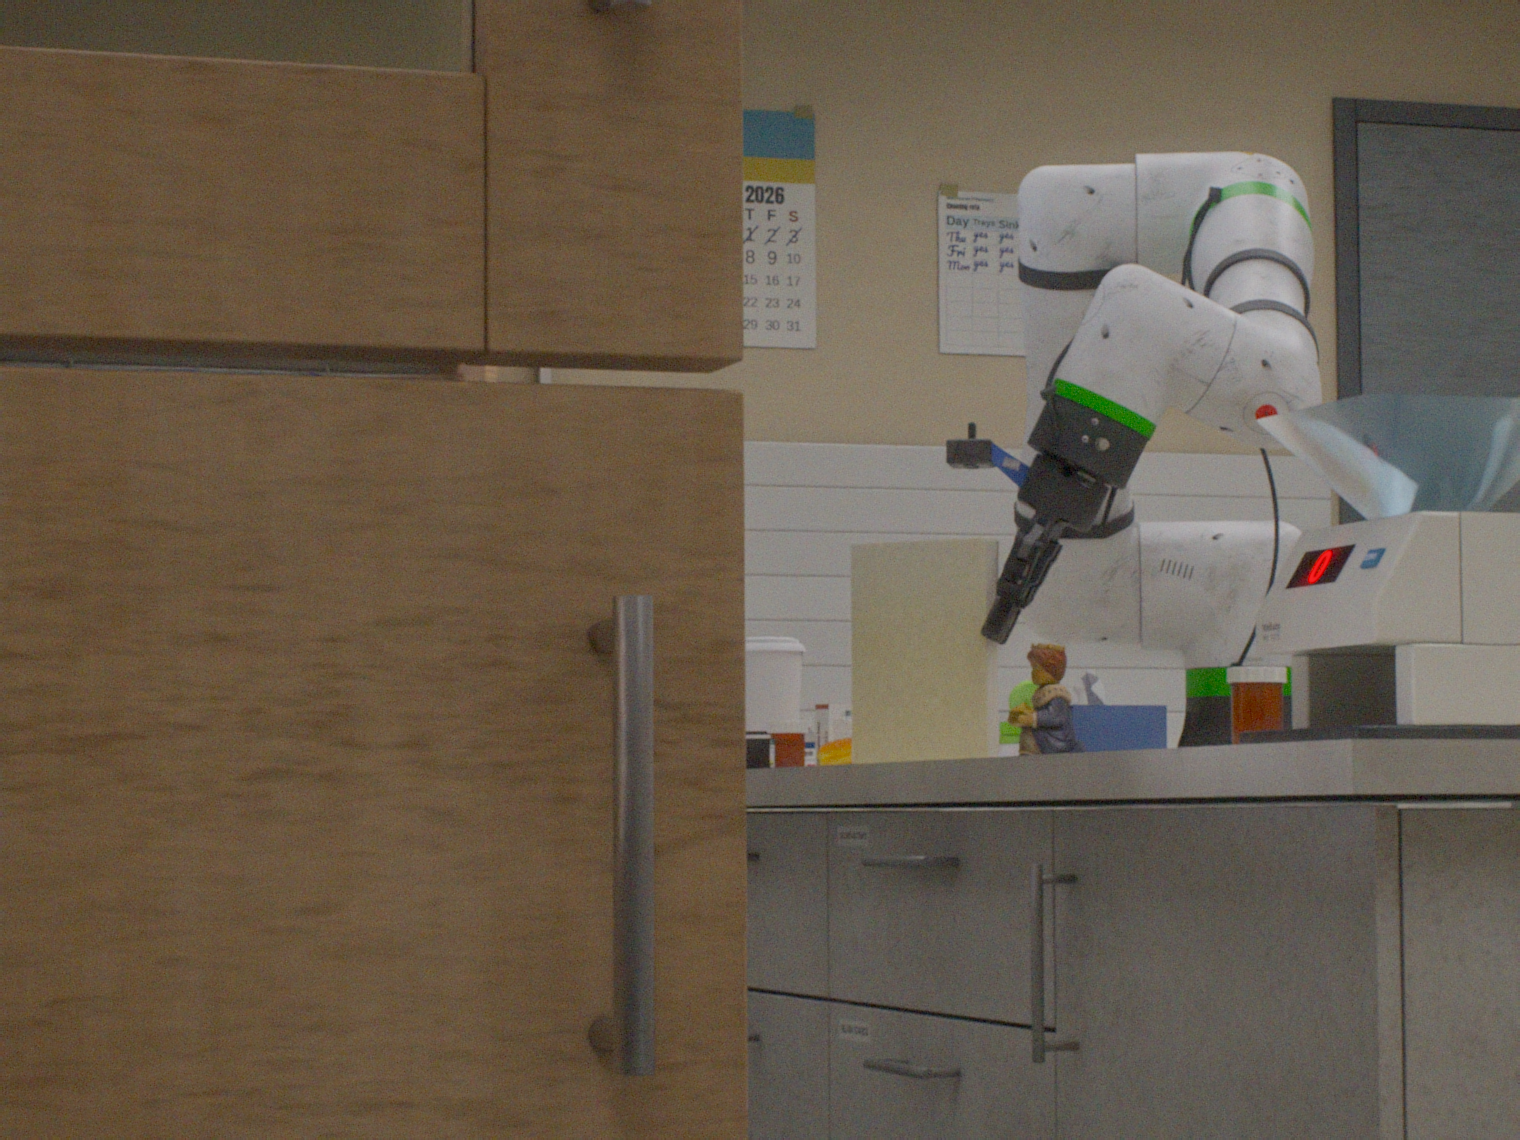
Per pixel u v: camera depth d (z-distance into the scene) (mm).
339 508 1299
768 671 4484
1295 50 6605
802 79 6318
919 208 6367
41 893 1259
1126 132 6494
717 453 1343
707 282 1346
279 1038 1281
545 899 1313
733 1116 1328
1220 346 3400
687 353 1342
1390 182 6632
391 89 1315
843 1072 3396
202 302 1290
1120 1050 2794
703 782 1333
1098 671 6400
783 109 6303
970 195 6393
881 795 3232
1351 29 6642
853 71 6347
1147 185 3791
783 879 3571
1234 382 3403
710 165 1349
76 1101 1258
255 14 6037
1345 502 6562
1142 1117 2753
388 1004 1293
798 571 6246
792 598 6240
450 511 1311
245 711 1285
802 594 6246
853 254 6325
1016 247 6412
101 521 1274
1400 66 6667
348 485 1301
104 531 1274
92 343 1288
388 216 1312
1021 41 6445
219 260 1292
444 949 1300
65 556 1269
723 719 1337
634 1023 1271
